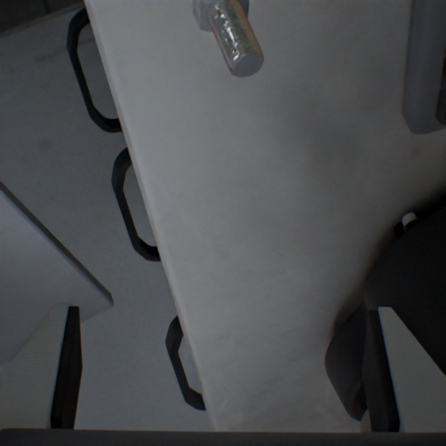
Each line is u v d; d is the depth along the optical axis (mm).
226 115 469
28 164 1239
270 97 470
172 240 533
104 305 834
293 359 696
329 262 609
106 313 1143
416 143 542
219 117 469
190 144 477
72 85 1283
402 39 471
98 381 1109
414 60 471
